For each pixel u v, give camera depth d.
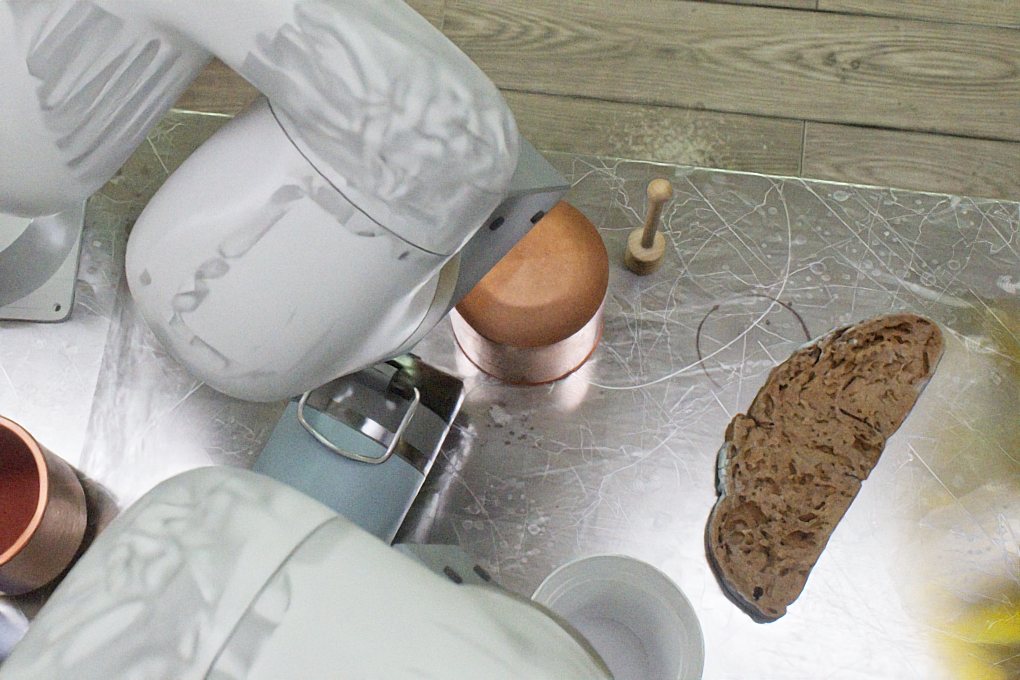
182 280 0.453
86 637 0.315
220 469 0.348
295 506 0.336
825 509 0.804
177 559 0.320
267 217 0.444
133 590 0.318
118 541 0.331
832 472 0.810
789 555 0.798
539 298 0.787
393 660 0.298
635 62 1.780
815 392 0.827
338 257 0.443
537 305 0.786
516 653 0.304
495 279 0.794
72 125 0.442
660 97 1.759
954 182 1.668
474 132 0.442
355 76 0.428
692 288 0.870
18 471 0.892
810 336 0.850
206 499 0.333
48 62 0.431
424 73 0.437
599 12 1.810
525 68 1.800
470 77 0.451
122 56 0.433
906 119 1.702
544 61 1.799
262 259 0.443
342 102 0.429
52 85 0.434
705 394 0.848
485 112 0.447
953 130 1.689
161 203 0.464
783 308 0.858
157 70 0.441
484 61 1.812
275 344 0.447
